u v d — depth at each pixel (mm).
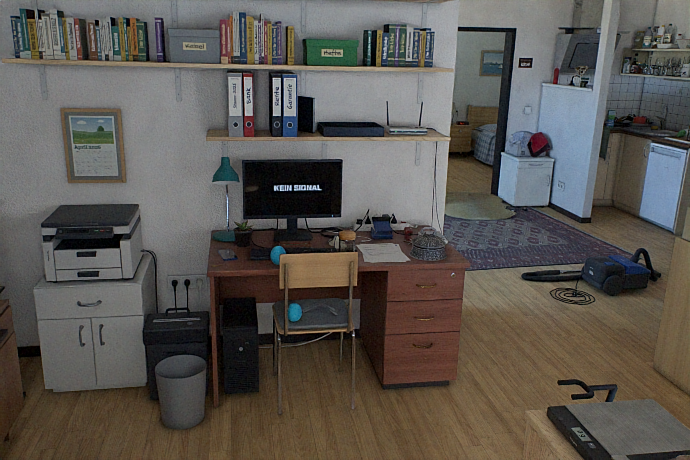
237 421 3089
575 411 1779
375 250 3326
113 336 3220
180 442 2919
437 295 3234
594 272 4866
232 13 3161
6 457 2797
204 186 3581
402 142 3700
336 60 3237
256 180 3380
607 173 7415
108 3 3242
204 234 3659
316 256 2947
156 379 2983
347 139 3336
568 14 7416
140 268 3395
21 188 3424
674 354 3542
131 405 3207
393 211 3811
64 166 3428
